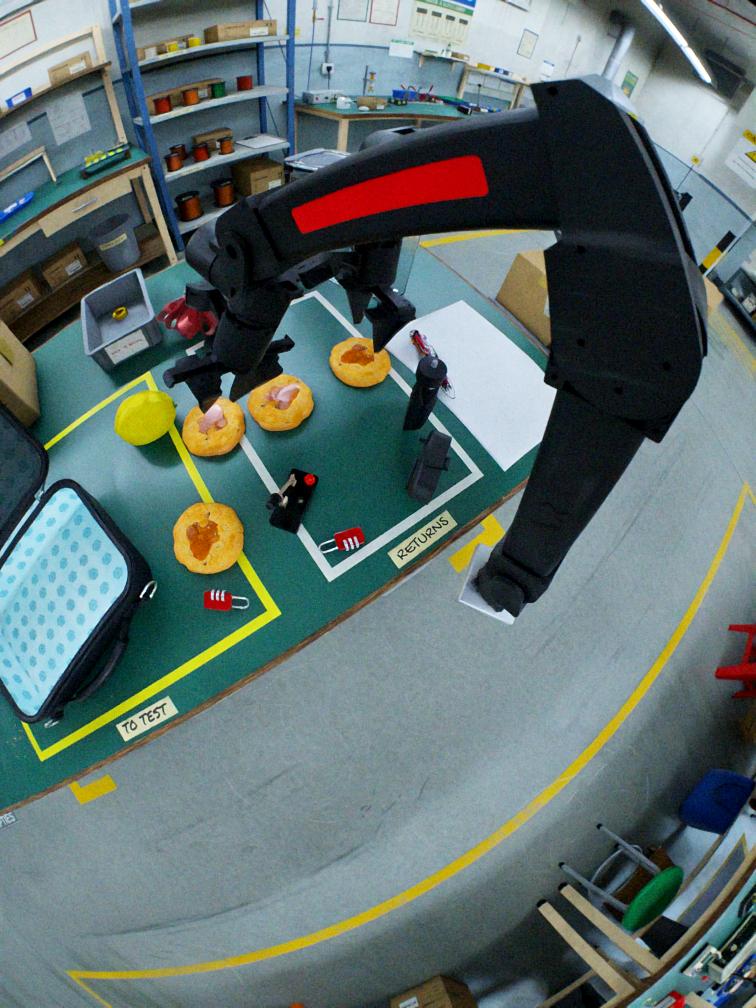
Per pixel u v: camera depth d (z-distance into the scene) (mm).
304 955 685
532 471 202
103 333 513
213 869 805
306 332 538
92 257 1445
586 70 1196
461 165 86
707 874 745
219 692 378
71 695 328
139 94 610
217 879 791
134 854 770
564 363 114
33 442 319
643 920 422
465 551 1237
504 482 489
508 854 902
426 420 469
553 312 101
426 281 607
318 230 155
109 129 835
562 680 1126
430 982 624
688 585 1288
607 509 1350
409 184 106
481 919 788
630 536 1325
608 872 846
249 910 754
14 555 340
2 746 292
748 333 2415
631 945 343
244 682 384
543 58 1117
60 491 370
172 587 407
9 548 327
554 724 1074
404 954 713
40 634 349
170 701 365
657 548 1324
